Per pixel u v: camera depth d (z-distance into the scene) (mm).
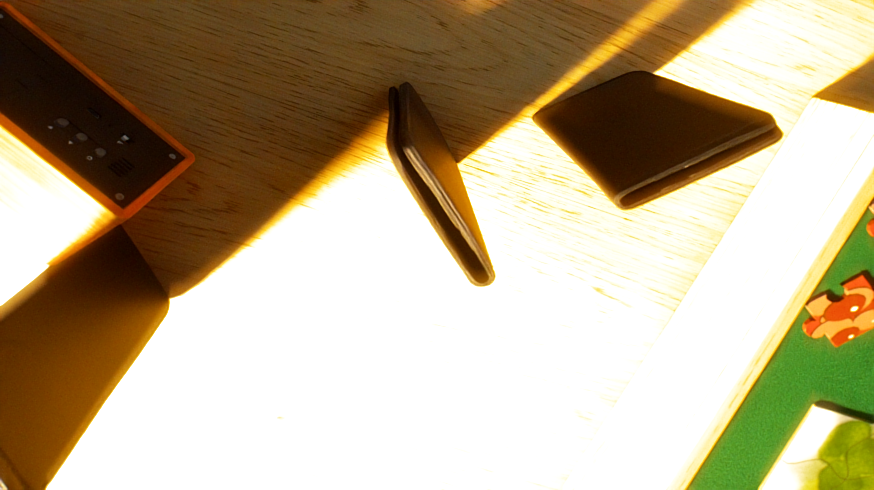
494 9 261
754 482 243
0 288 248
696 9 271
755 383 240
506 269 270
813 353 241
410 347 268
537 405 276
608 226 274
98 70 246
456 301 269
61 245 182
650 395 264
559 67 266
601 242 274
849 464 245
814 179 251
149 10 246
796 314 231
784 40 277
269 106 254
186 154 246
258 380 262
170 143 245
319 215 260
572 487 274
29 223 180
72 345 195
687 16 271
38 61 223
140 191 204
